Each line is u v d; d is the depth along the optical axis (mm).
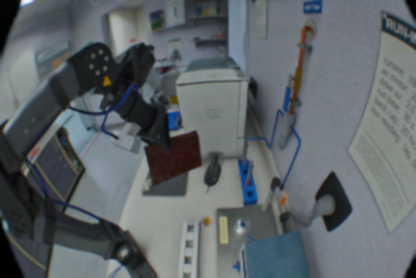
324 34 176
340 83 165
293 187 359
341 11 110
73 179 1352
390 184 61
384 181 73
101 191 1433
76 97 122
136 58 199
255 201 417
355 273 77
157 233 365
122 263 214
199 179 520
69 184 1246
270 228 351
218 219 390
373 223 79
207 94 427
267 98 556
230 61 598
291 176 374
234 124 491
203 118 476
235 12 1359
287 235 221
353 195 137
